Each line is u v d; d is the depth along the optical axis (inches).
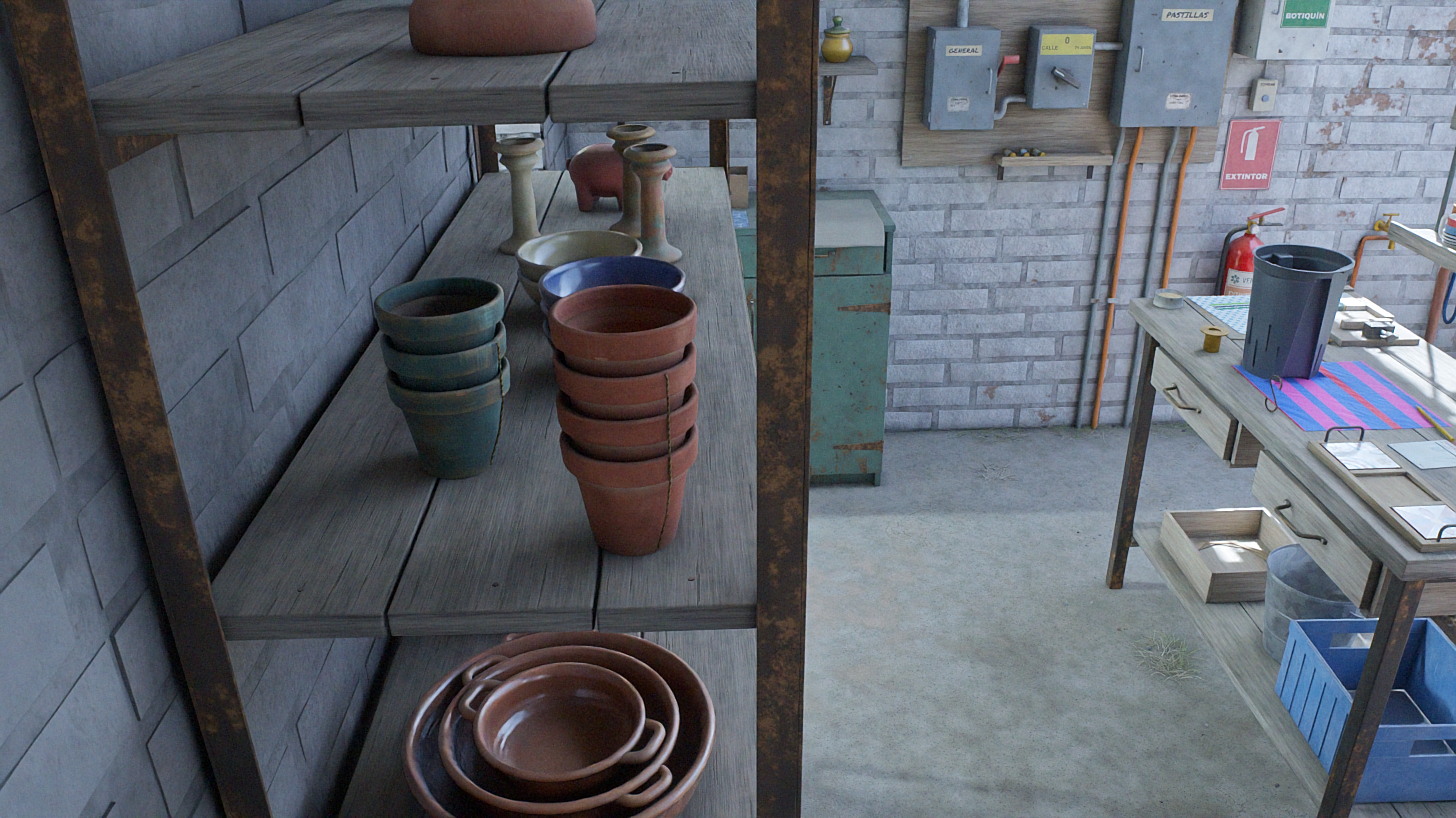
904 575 126.32
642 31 33.39
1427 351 98.00
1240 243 143.56
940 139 140.34
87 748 26.61
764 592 30.33
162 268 31.47
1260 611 105.76
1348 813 79.31
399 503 36.10
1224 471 147.19
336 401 43.35
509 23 28.55
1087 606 120.31
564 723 44.41
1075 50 131.86
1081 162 137.85
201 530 33.34
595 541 33.74
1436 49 138.09
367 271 51.90
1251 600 107.23
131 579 29.17
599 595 31.33
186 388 32.74
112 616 28.19
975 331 152.88
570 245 53.36
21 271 24.50
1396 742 80.15
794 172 25.35
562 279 45.63
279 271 40.63
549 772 41.93
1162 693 107.11
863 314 133.45
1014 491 143.25
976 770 98.29
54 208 25.79
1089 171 142.62
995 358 154.88
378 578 32.18
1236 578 106.01
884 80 137.74
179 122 24.67
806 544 29.71
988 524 136.02
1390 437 82.88
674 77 25.24
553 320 30.21
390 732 46.75
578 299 32.19
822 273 131.11
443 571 32.48
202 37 34.17
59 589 25.66
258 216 38.79
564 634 47.48
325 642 44.52
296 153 42.76
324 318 45.42
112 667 27.98
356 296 50.00
